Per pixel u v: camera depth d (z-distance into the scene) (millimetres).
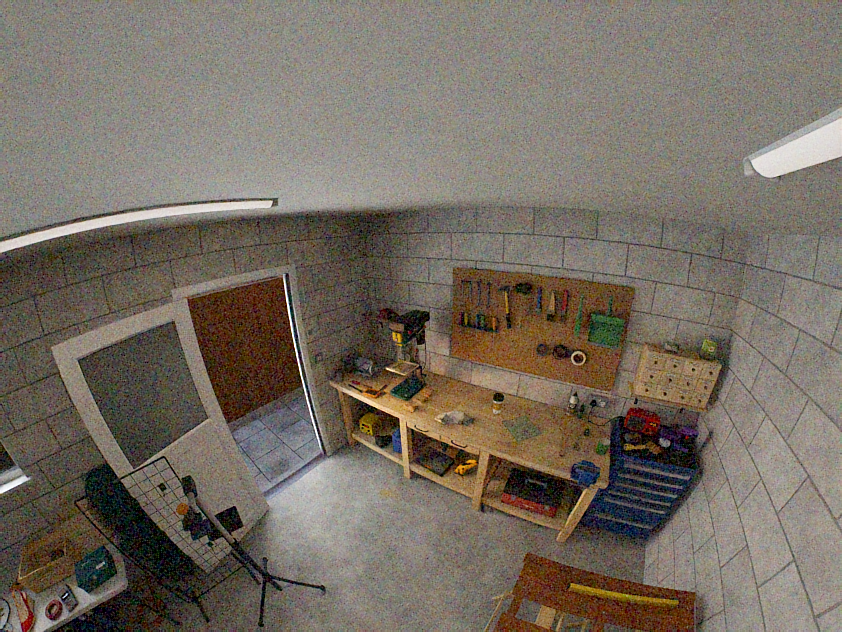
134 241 1001
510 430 1800
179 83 156
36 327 540
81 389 665
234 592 1109
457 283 2206
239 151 418
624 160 472
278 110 296
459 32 168
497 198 1405
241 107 258
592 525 1557
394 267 2561
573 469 1367
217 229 1445
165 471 1094
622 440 1461
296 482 2269
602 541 1497
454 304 2280
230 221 1510
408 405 2115
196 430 1347
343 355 2666
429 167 747
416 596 1307
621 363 1634
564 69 204
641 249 1371
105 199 374
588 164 567
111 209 465
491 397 2217
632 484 1305
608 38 132
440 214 2129
